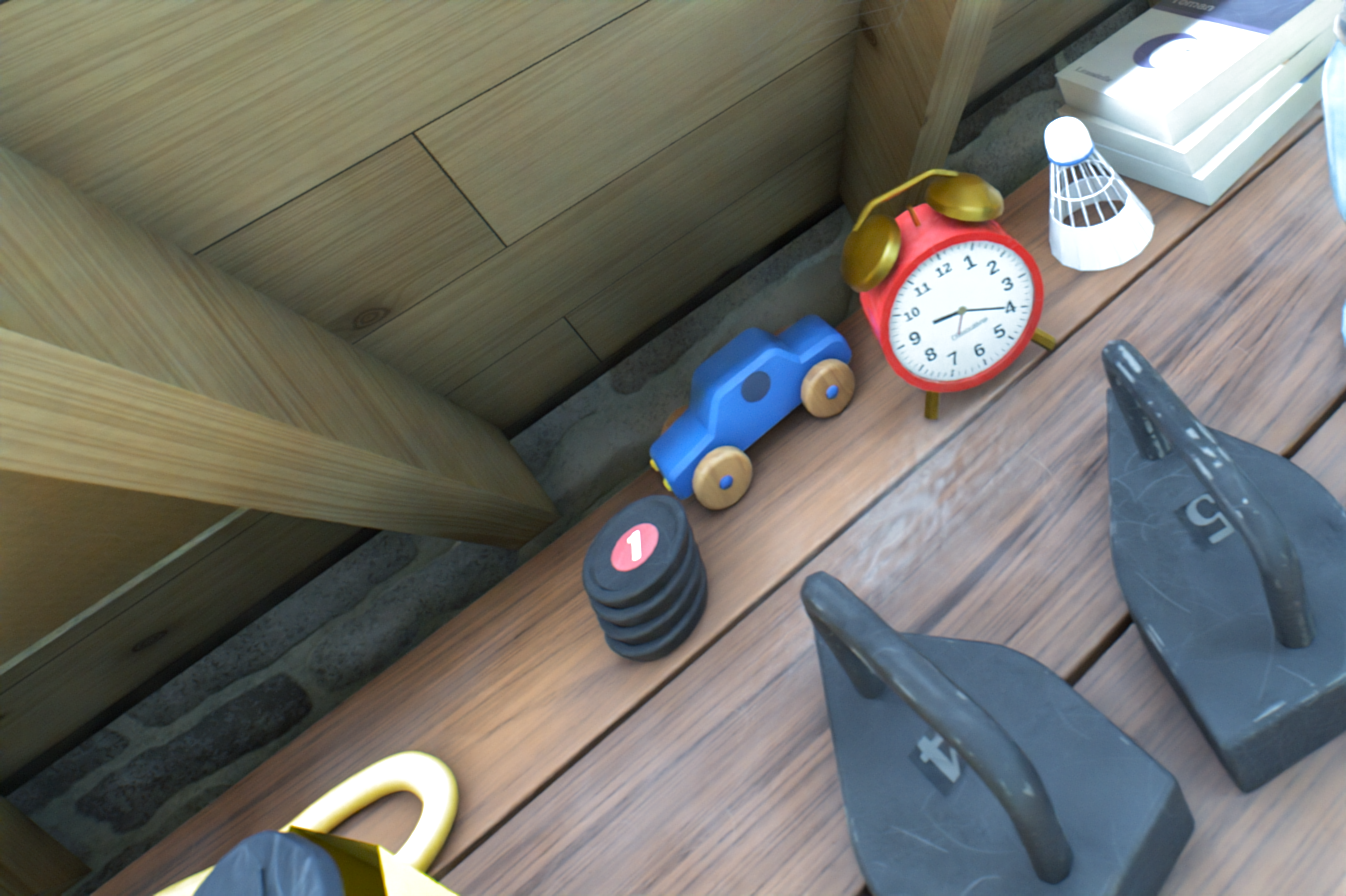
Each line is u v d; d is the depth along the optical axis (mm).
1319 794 317
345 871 344
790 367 539
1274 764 322
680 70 720
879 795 340
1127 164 631
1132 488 407
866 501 489
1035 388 511
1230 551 369
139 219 474
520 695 465
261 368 517
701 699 428
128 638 840
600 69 646
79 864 923
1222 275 532
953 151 1313
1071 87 654
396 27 491
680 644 455
